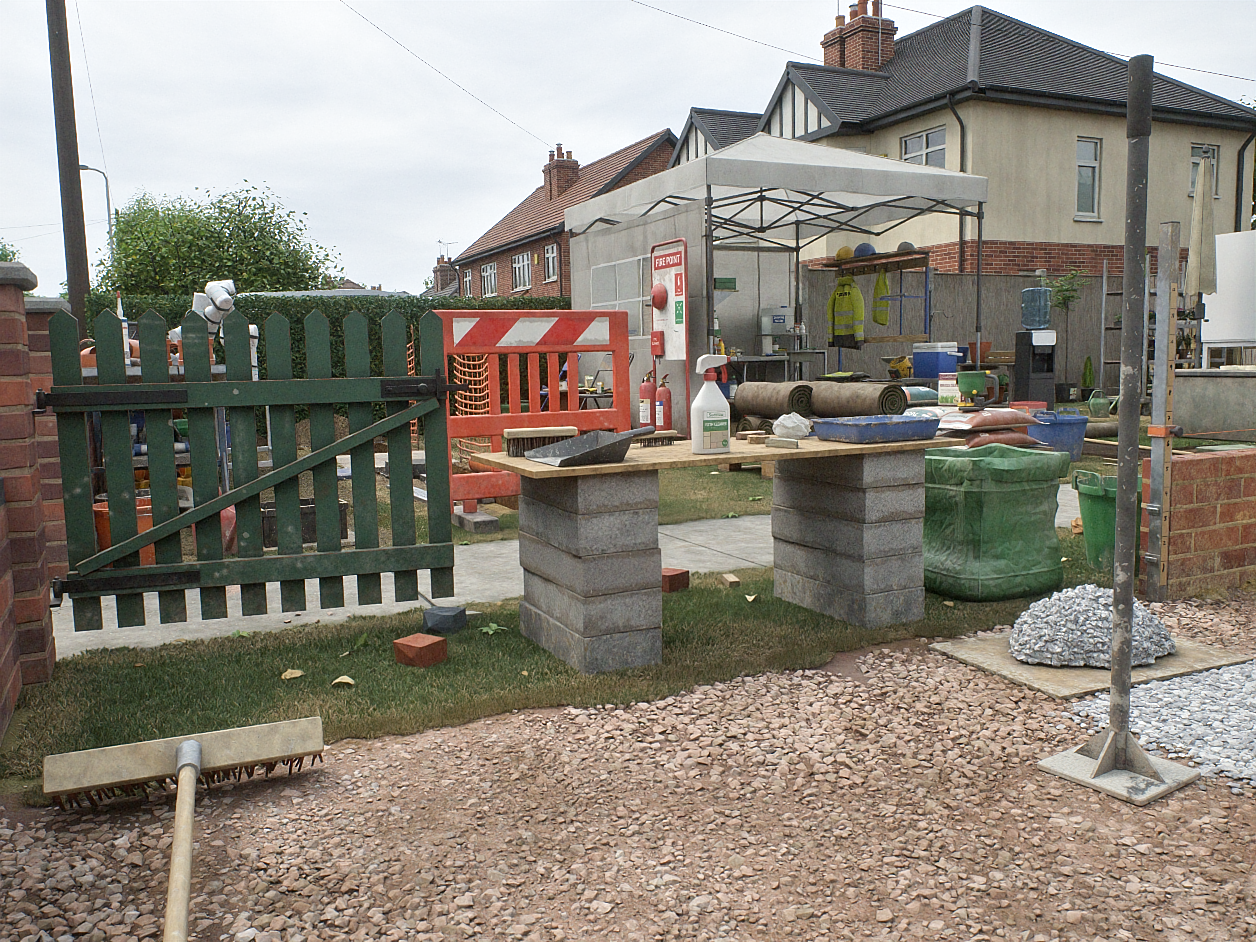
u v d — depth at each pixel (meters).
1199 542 3.088
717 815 1.690
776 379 12.178
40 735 2.115
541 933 1.361
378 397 2.883
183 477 6.033
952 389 6.682
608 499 2.414
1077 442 6.686
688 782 1.824
